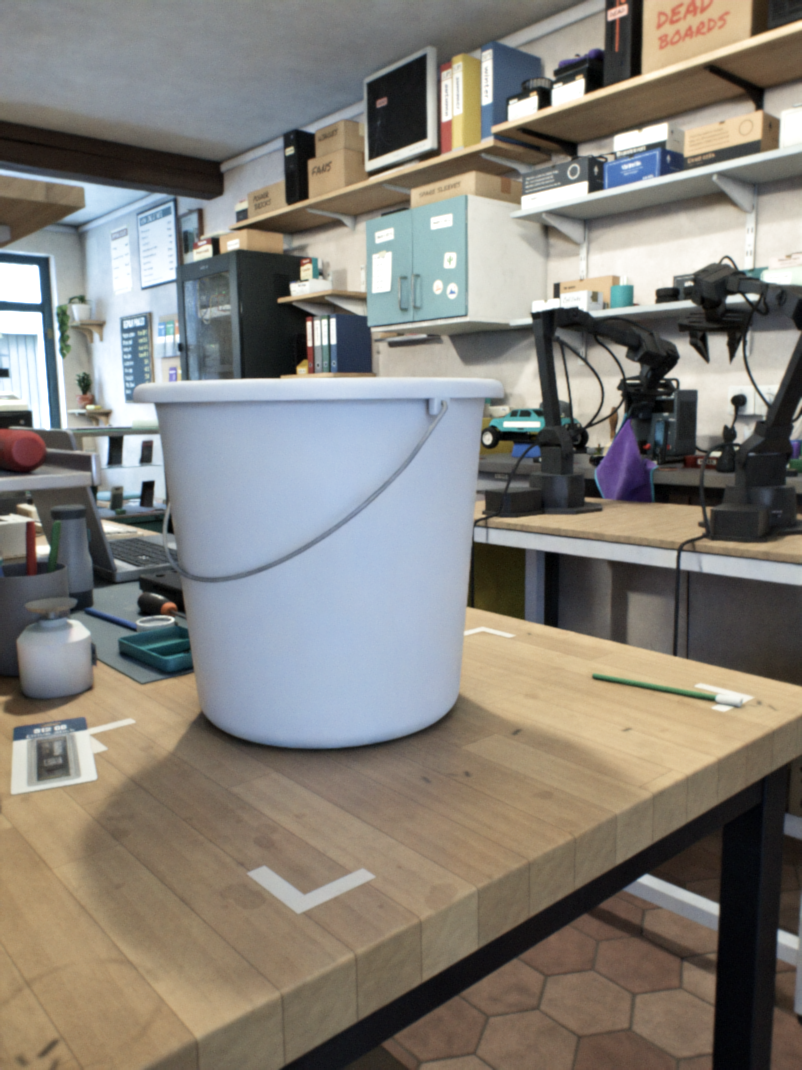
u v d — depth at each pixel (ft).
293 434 1.920
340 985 1.335
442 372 11.620
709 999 5.008
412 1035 4.760
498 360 10.829
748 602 8.646
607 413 9.675
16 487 1.129
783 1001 4.980
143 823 1.779
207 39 10.101
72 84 11.445
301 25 9.766
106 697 2.553
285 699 2.080
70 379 20.717
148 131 13.457
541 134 9.179
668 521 5.732
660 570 9.381
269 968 1.316
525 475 8.146
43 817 1.812
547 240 10.031
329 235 13.164
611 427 7.771
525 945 1.792
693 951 5.442
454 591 2.218
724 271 5.544
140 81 11.377
